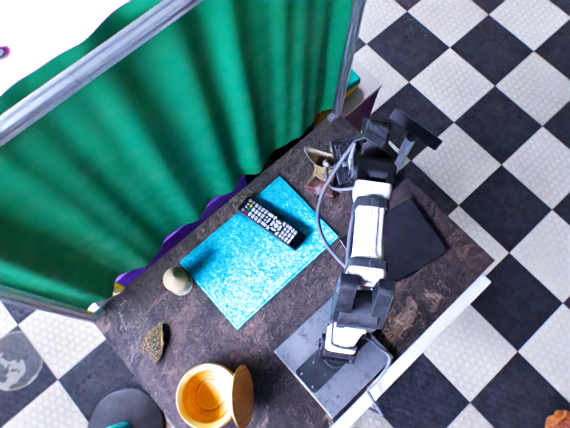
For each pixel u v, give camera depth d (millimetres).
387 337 1242
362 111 2076
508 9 2587
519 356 2068
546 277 2167
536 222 2241
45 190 762
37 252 889
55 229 879
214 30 780
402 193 1357
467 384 2036
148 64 734
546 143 2358
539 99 2428
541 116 2401
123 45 598
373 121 935
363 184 880
